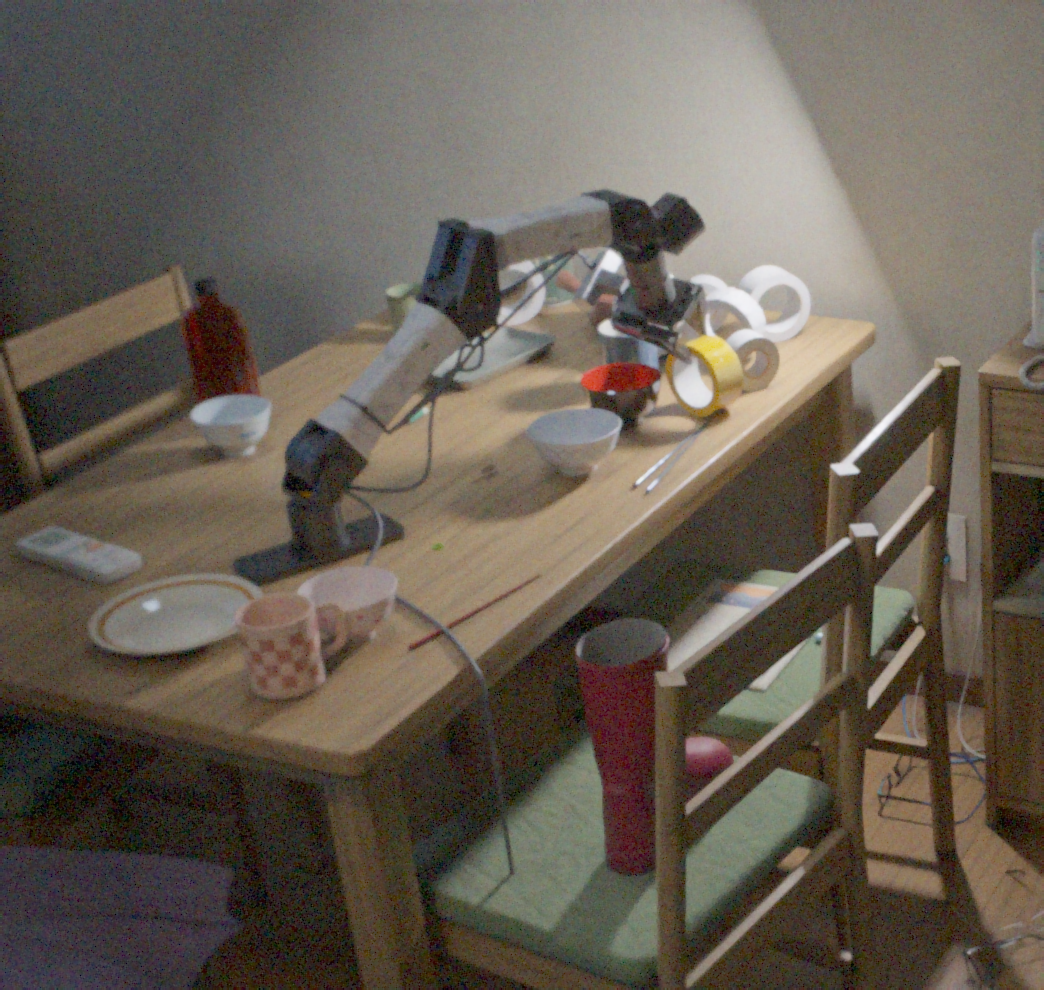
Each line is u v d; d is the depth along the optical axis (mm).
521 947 2234
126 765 2661
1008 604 2918
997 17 2884
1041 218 2997
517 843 2343
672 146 3183
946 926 2890
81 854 2270
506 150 3307
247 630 2086
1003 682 2982
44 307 3873
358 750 2035
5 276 3876
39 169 3719
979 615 3257
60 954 2108
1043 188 2974
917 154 3028
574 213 2517
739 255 3226
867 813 3155
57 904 2186
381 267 3515
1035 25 2868
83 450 3014
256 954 2876
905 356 3191
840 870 2421
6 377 2870
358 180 3450
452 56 3266
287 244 3573
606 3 3115
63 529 2525
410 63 3303
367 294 3554
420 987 2254
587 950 2166
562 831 2362
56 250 3794
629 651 2269
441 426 2794
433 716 2144
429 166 3380
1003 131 2958
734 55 3071
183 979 2109
